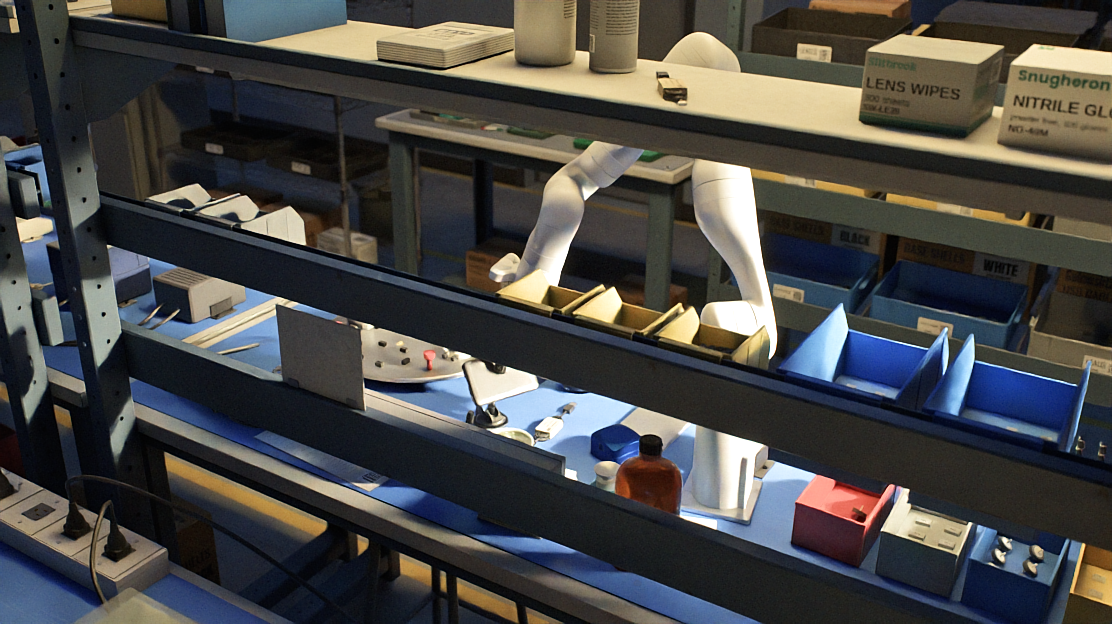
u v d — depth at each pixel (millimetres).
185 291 2266
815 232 3454
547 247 1806
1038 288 3296
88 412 2084
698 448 1679
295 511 3182
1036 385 1391
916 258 3310
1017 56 2709
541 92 1254
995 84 1229
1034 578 1555
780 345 4142
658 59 5459
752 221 1625
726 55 1662
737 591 1352
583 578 1545
